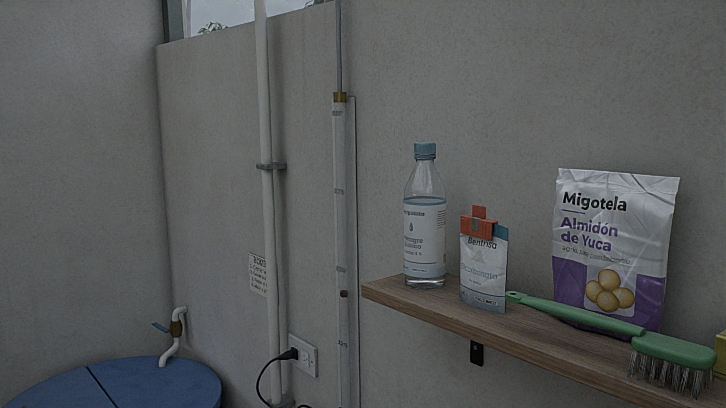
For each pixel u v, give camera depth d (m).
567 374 0.630
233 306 1.646
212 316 1.775
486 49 0.847
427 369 1.030
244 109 1.456
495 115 0.848
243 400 1.668
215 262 1.709
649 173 0.683
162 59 1.851
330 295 1.247
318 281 1.279
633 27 0.677
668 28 0.647
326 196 1.215
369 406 1.182
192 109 1.710
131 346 1.970
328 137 1.185
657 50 0.659
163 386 1.703
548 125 0.781
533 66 0.789
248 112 1.441
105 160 1.843
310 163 1.248
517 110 0.817
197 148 1.715
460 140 0.907
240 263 1.577
